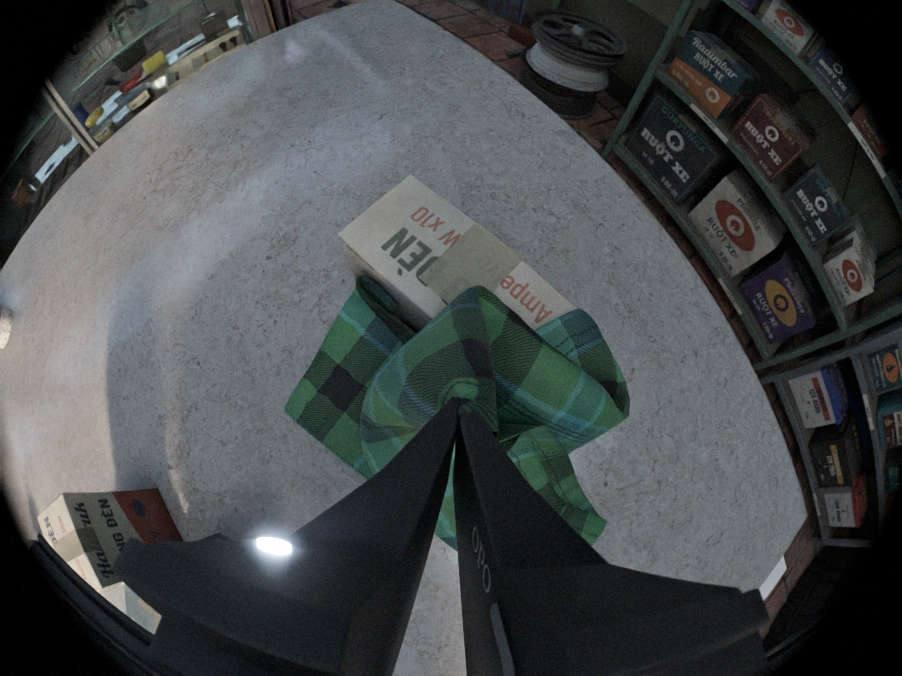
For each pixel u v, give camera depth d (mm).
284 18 541
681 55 683
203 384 212
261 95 291
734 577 187
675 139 918
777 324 892
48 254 229
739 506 206
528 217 260
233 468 198
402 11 351
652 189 1099
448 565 192
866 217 554
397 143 274
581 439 182
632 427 221
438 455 70
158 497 180
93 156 271
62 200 251
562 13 1053
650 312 245
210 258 237
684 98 755
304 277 237
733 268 983
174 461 194
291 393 215
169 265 234
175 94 299
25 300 211
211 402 209
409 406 125
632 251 259
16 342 195
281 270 237
